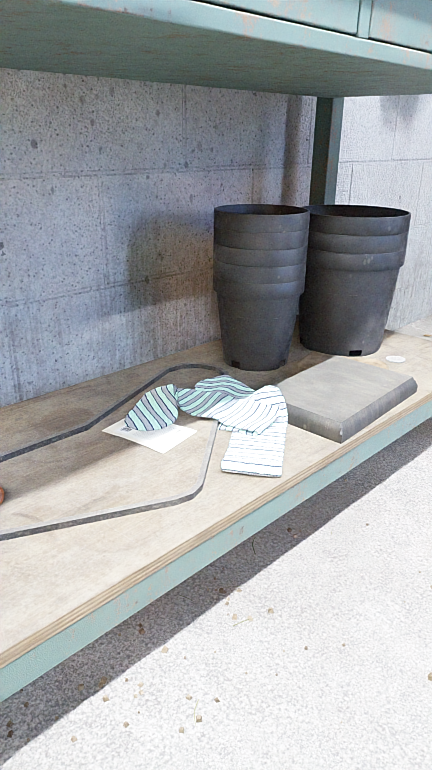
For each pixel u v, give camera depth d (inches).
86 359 44.26
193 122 45.01
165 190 44.97
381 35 24.92
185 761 24.43
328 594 33.46
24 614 21.41
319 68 28.45
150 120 42.15
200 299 51.17
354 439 34.31
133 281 45.41
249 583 34.19
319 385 38.50
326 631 30.96
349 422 34.08
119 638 30.33
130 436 33.76
